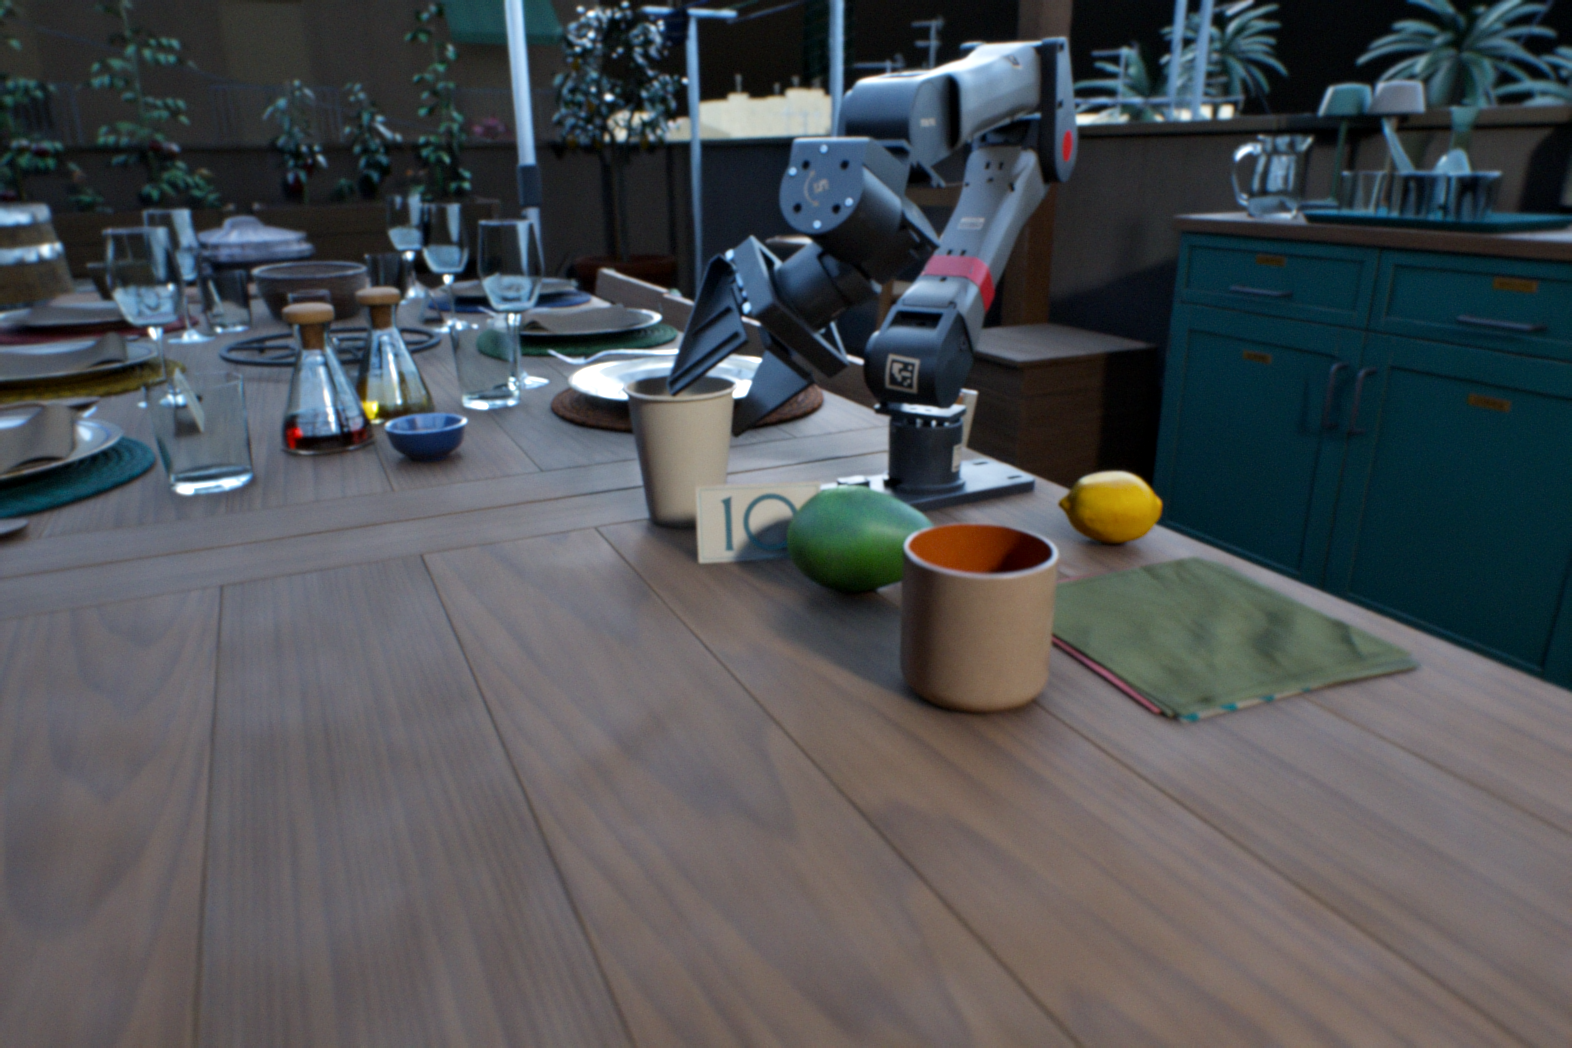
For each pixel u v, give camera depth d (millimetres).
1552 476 1773
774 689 577
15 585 729
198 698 574
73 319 1801
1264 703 557
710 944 392
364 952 390
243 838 455
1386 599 2086
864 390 1289
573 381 1216
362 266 1964
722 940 394
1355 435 2083
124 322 1765
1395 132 2409
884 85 730
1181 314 2435
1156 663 592
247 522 850
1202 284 2377
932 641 539
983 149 923
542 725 543
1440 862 432
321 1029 355
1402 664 591
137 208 5221
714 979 375
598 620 664
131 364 1473
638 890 421
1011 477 913
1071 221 3416
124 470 969
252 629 657
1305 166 2628
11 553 788
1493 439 1852
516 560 764
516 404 1241
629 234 6367
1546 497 1787
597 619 666
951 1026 354
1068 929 397
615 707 560
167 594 713
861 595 697
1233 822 459
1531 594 1834
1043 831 454
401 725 544
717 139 5810
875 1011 360
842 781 492
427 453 994
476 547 790
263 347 1509
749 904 412
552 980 375
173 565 762
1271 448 2277
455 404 1244
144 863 440
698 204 5402
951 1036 350
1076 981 372
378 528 833
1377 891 416
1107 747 517
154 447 1073
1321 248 2087
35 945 395
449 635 646
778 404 811
